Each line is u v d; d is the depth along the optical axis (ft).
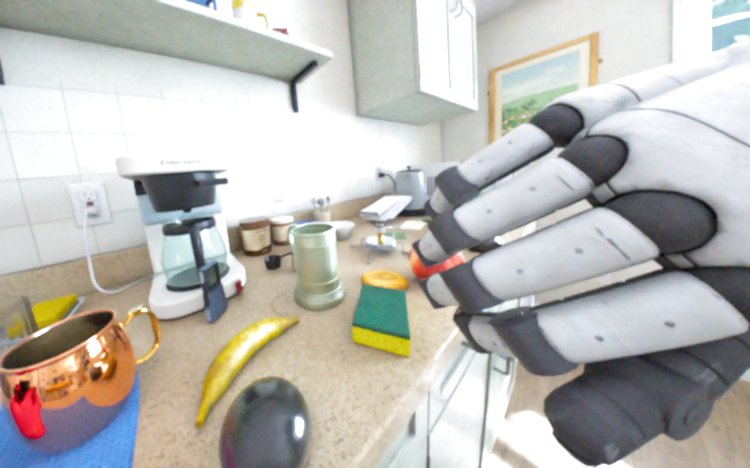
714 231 0.182
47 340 0.667
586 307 0.250
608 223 0.231
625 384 0.224
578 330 0.247
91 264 1.458
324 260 1.099
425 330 0.883
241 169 2.346
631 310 0.219
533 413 2.627
